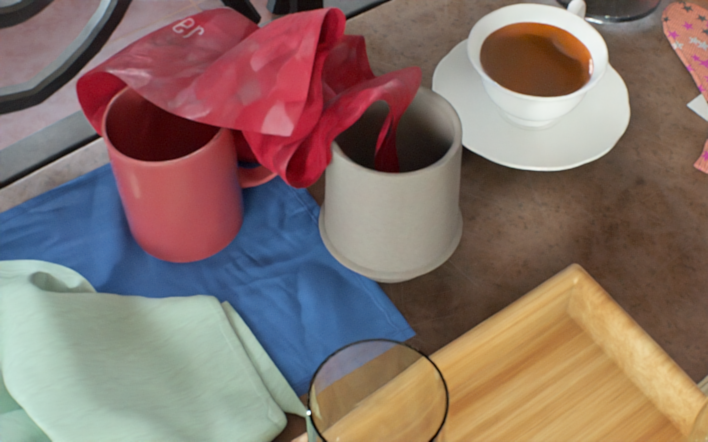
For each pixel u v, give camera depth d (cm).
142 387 57.7
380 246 59.1
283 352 60.5
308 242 65.8
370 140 62.8
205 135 66.2
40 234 66.8
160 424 55.3
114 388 56.3
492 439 55.7
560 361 58.7
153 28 173.9
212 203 61.6
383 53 77.4
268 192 68.6
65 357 55.5
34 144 73.7
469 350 56.1
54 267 64.7
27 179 70.1
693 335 60.4
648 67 76.0
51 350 55.4
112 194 68.9
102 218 67.5
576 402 56.9
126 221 67.3
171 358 59.7
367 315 62.1
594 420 56.1
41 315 56.0
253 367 59.5
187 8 177.1
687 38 77.7
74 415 53.9
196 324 61.0
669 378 54.4
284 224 66.8
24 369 55.1
